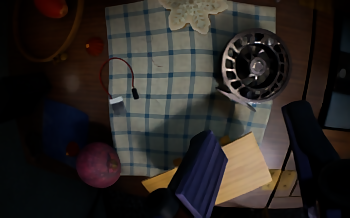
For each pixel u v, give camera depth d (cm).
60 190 77.1
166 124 25.5
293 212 117.0
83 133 27.9
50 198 69.1
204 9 19.3
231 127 24.3
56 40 23.8
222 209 86.5
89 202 106.5
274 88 19.9
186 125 25.1
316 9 17.4
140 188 29.9
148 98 24.7
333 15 17.2
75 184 90.9
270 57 18.8
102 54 23.6
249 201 27.9
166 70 23.2
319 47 19.1
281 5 18.4
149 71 23.5
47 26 23.2
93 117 26.9
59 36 23.5
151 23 21.5
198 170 7.4
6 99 18.3
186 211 6.8
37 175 61.7
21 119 29.9
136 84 24.3
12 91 18.5
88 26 22.6
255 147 18.1
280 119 23.0
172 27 20.5
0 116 19.5
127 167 28.8
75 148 28.0
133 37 22.3
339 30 17.6
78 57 24.2
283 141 23.9
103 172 22.1
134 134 26.7
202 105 23.9
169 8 19.9
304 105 6.0
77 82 25.5
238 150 18.5
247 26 20.0
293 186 26.0
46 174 67.4
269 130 23.7
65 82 25.8
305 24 18.6
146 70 23.5
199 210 6.6
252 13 19.3
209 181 7.9
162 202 6.2
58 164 31.6
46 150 30.6
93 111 26.6
